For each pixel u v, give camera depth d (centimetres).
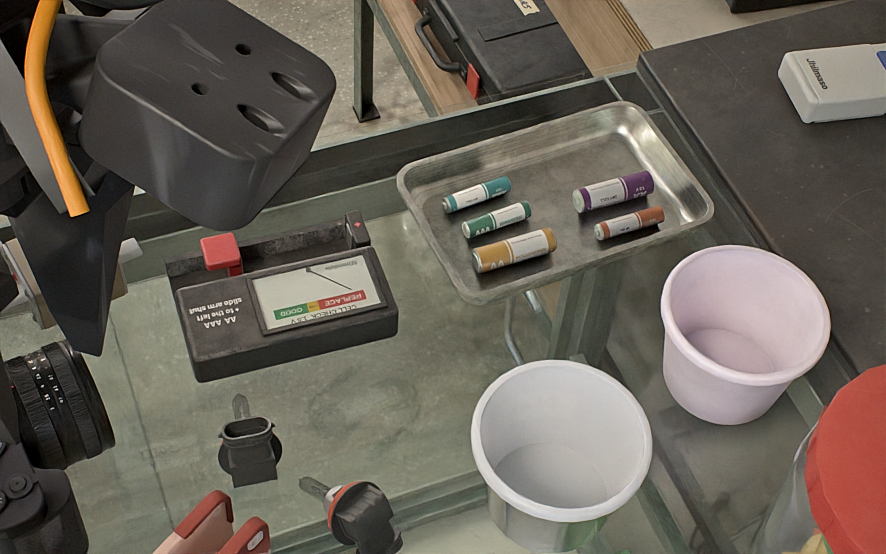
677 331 65.4
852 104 82.5
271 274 70.6
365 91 209.3
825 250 77.4
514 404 65.0
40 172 30.3
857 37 89.2
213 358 67.6
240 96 30.2
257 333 68.4
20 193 33.1
